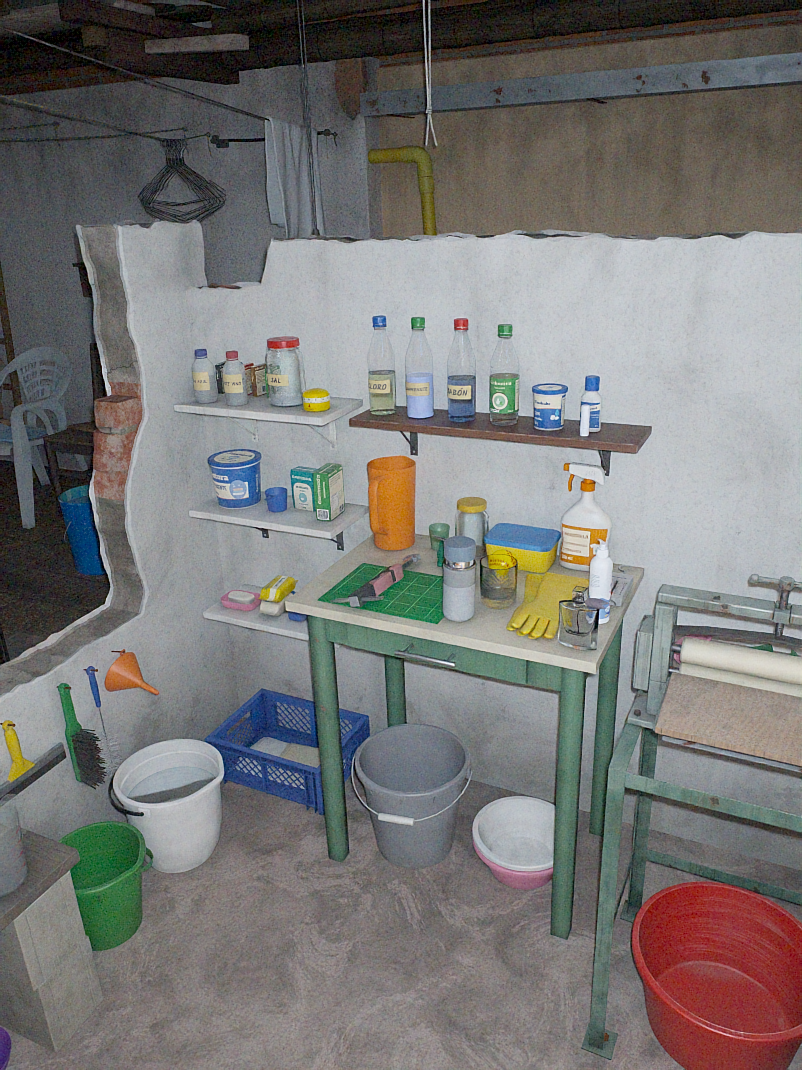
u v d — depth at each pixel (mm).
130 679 2231
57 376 4887
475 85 3503
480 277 1944
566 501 2052
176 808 2071
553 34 3171
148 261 2179
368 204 4014
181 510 2433
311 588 1976
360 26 3510
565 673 1702
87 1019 1815
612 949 1936
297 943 1981
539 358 1952
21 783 1995
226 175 4283
